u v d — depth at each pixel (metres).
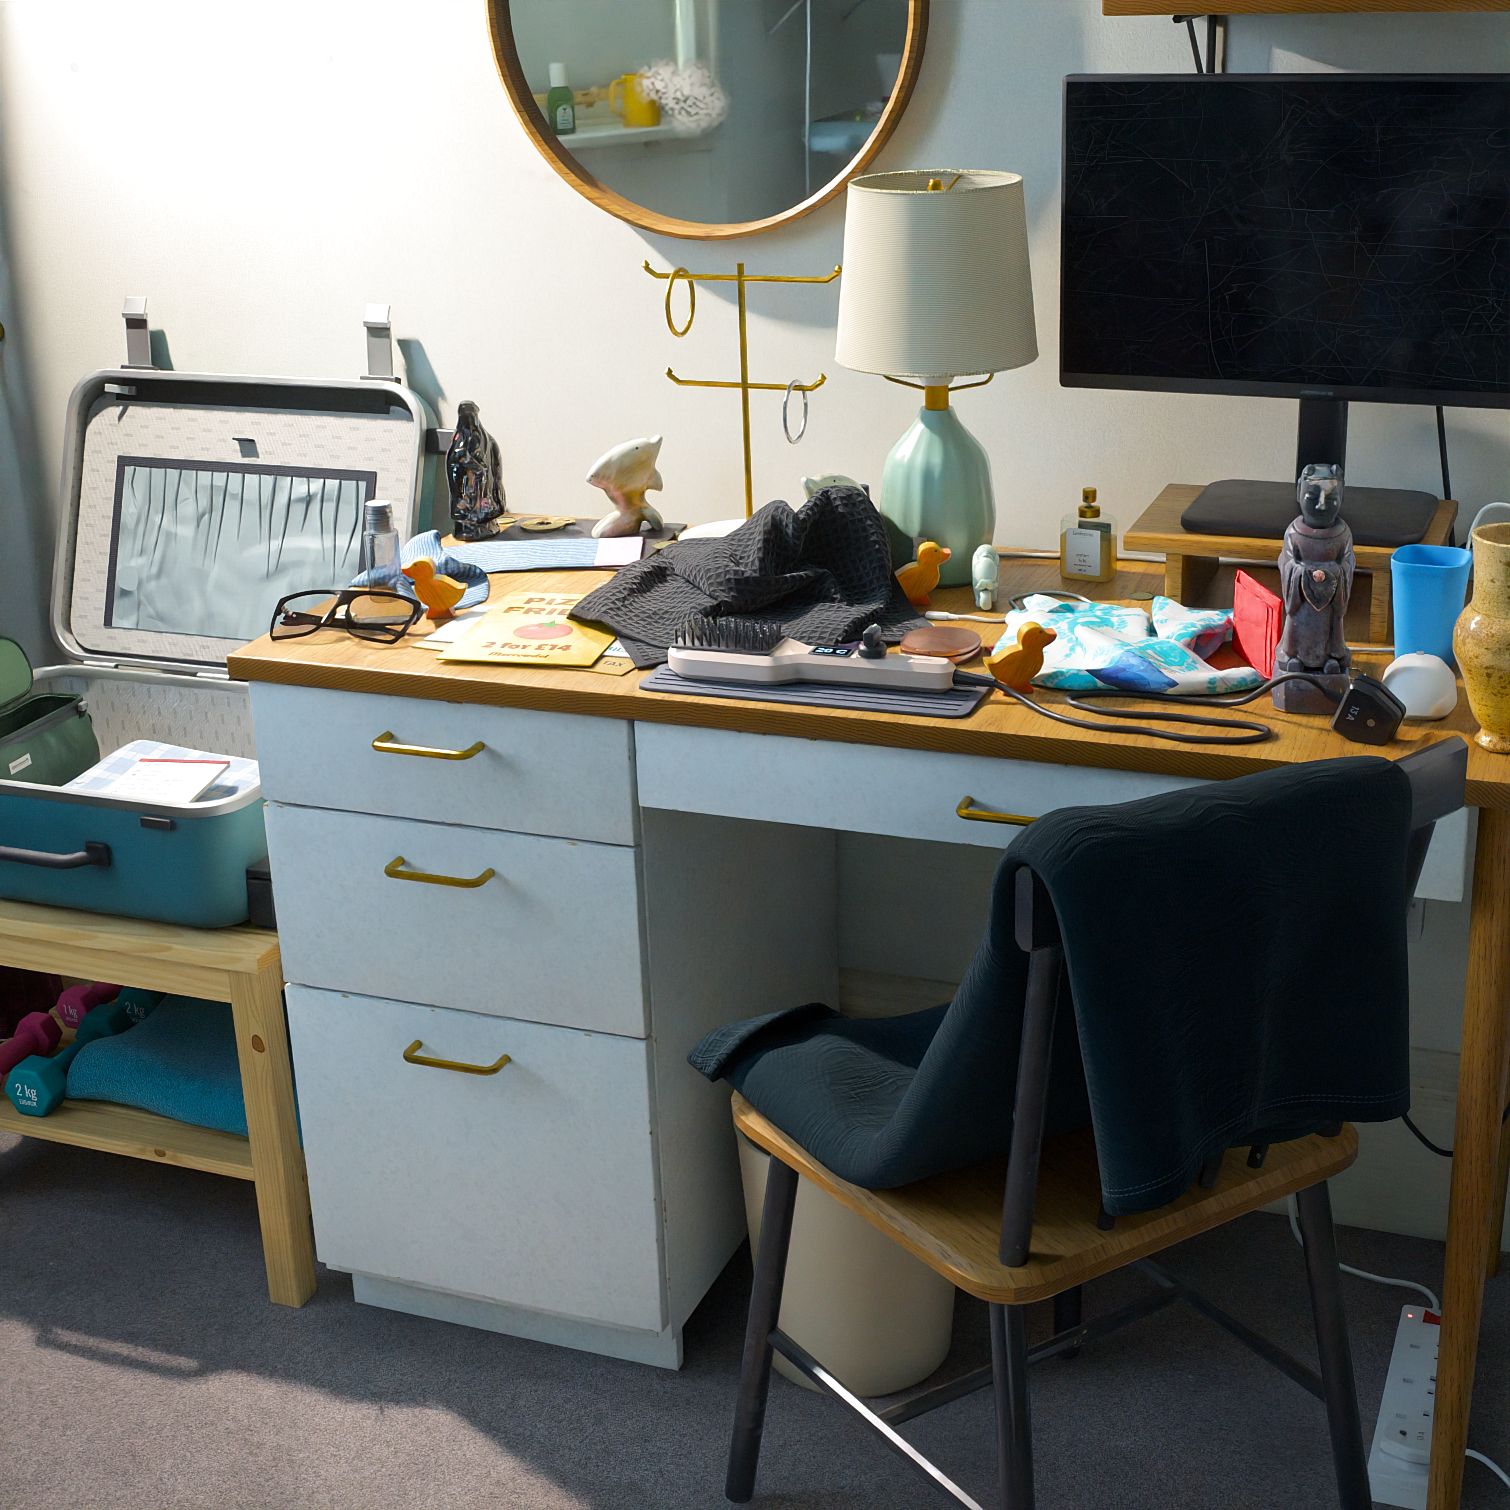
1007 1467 1.728
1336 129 2.006
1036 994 1.546
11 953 2.430
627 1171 2.189
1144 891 1.465
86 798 2.313
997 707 1.929
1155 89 2.055
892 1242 2.187
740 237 2.379
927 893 2.598
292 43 2.526
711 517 2.536
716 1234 2.350
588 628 2.155
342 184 2.564
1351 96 1.992
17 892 2.399
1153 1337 2.340
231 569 2.661
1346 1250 2.474
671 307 2.467
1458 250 2.001
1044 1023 1.557
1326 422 2.130
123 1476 2.189
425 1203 2.299
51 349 2.789
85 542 2.736
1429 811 1.674
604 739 2.032
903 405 2.408
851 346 2.169
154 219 2.671
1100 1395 2.254
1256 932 1.498
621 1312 2.252
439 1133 2.260
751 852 2.335
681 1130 2.230
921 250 2.099
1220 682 1.928
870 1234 2.177
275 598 2.639
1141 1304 2.044
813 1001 2.567
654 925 2.115
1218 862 1.486
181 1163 2.496
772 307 2.424
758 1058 1.911
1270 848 1.510
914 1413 1.920
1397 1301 2.382
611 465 2.441
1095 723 1.867
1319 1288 1.882
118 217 2.688
